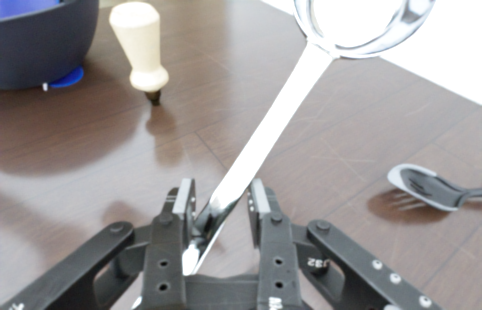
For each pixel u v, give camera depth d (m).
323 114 0.507
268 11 0.873
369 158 0.431
